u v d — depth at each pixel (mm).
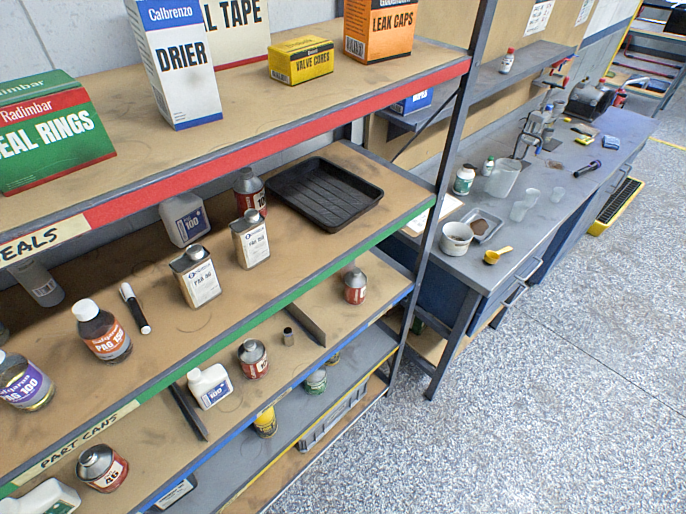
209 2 587
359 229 871
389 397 1842
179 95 471
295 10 866
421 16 1123
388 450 1669
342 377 1388
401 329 1493
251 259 762
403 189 987
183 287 655
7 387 505
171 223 767
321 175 1024
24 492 795
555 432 1732
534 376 1929
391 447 1678
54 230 373
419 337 1827
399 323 1884
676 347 2060
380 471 1609
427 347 1787
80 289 735
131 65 673
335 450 1667
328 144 1158
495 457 1654
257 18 648
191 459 844
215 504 1100
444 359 1567
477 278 1216
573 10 1849
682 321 2184
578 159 1755
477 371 1946
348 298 1141
